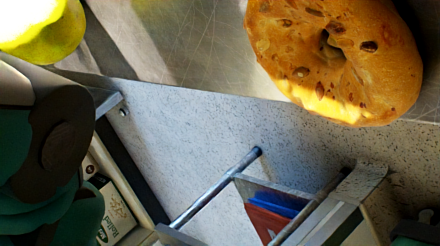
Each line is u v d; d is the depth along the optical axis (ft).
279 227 7.498
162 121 10.003
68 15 1.566
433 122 1.015
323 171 7.531
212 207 10.740
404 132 6.068
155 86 9.391
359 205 6.373
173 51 1.481
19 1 1.526
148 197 12.427
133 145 11.618
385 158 6.527
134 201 12.155
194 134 9.456
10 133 0.340
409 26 0.926
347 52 0.906
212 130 8.949
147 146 11.143
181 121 9.499
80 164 0.418
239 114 8.121
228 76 1.374
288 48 1.027
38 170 0.379
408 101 0.937
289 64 1.041
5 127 0.336
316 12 0.909
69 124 0.387
